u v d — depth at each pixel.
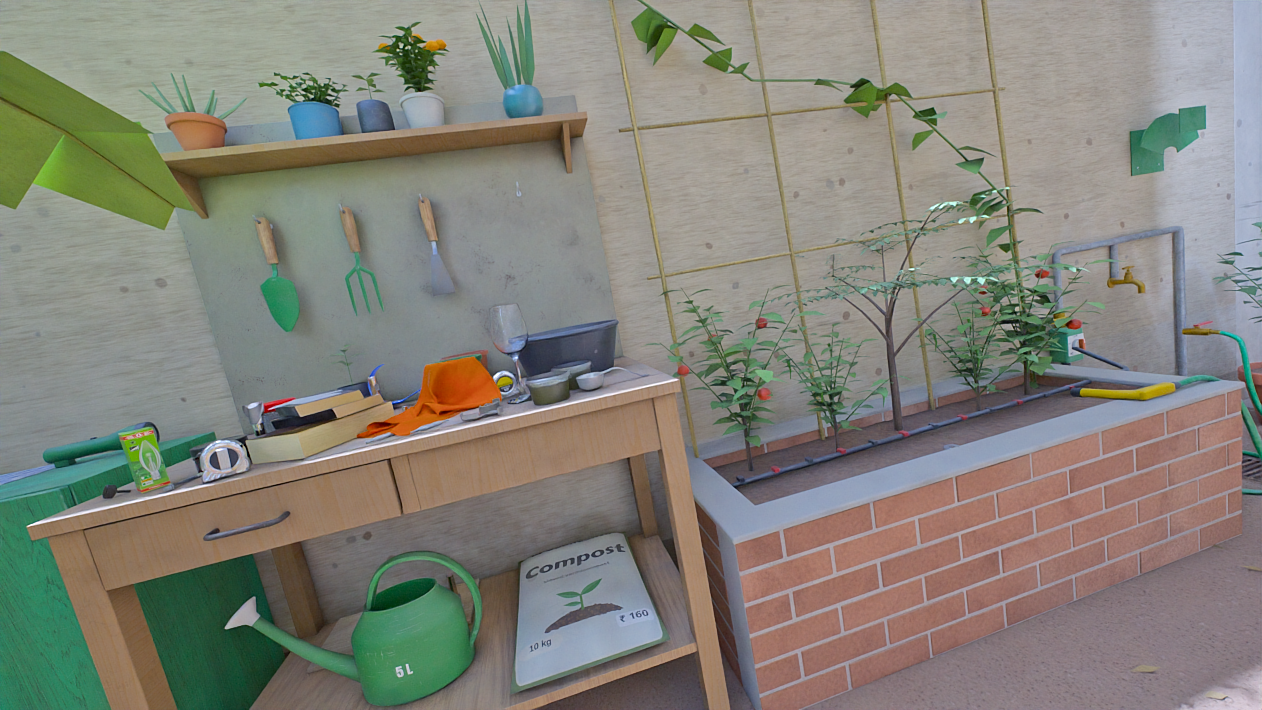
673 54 1.450
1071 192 1.844
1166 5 1.863
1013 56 1.726
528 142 1.344
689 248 1.518
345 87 1.263
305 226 1.241
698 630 1.013
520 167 1.347
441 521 1.424
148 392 1.228
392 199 1.281
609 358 1.194
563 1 1.365
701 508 1.170
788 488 1.258
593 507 1.527
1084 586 1.219
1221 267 2.067
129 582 0.766
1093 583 1.225
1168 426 1.233
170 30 1.168
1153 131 1.808
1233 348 2.132
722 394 1.394
